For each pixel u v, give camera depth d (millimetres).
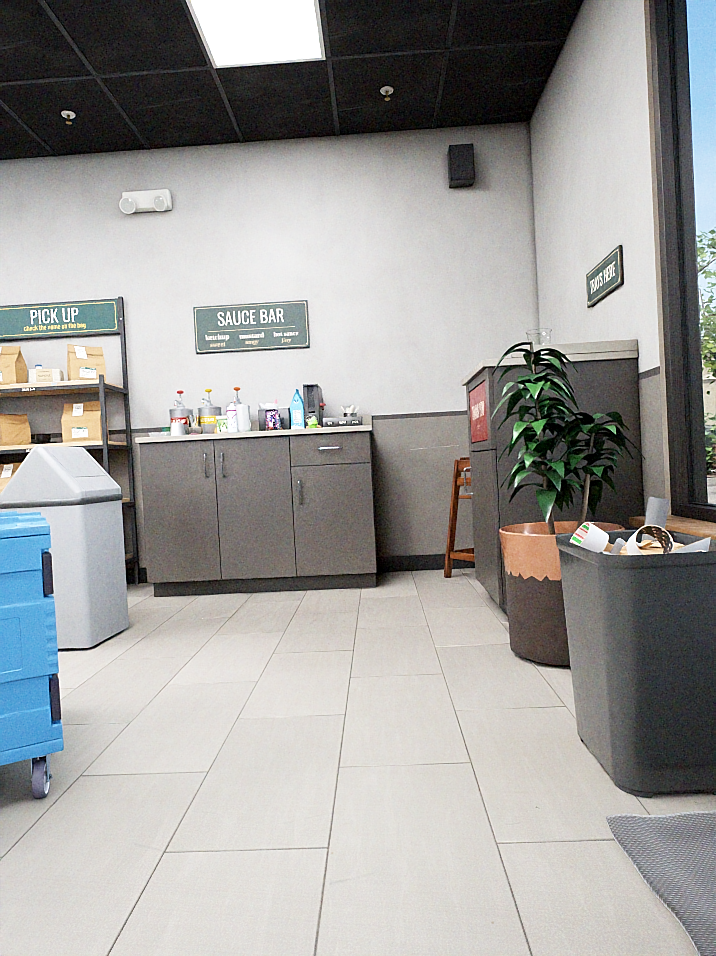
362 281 4013
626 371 2528
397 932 940
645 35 2315
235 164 4029
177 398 4072
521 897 1002
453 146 3865
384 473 4031
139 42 3046
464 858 1106
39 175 4078
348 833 1200
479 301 3987
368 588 3542
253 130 3887
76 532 2543
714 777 1255
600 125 2790
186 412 3890
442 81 3482
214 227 4042
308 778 1418
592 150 2902
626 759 1274
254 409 4055
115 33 2975
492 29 3084
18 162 4082
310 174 4012
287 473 3501
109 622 2710
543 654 2065
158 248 4058
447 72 3406
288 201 4021
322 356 4032
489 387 2550
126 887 1076
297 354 4037
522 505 2554
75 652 2549
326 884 1057
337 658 2291
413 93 3585
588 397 2535
